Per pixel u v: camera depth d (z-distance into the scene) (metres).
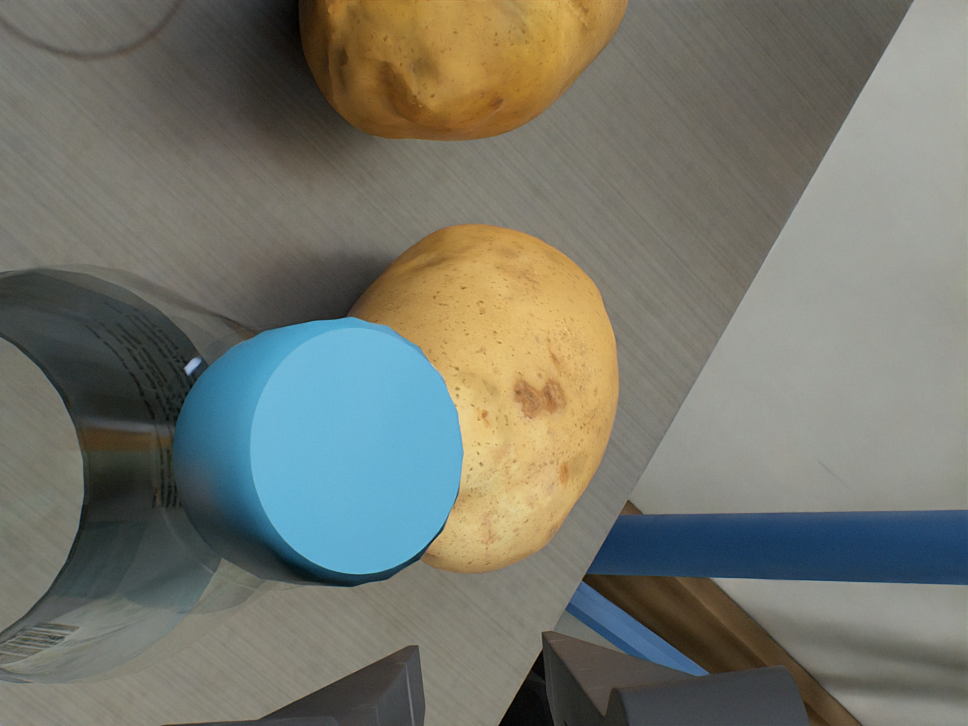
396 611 0.466
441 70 0.409
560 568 0.497
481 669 0.479
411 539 0.206
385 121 0.430
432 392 0.209
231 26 0.452
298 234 0.458
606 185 0.517
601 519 0.507
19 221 0.416
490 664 0.481
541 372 0.411
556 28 0.423
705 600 1.211
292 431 0.198
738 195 0.547
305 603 0.451
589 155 0.515
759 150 0.554
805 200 0.817
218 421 0.199
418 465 0.207
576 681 0.229
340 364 0.202
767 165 0.555
